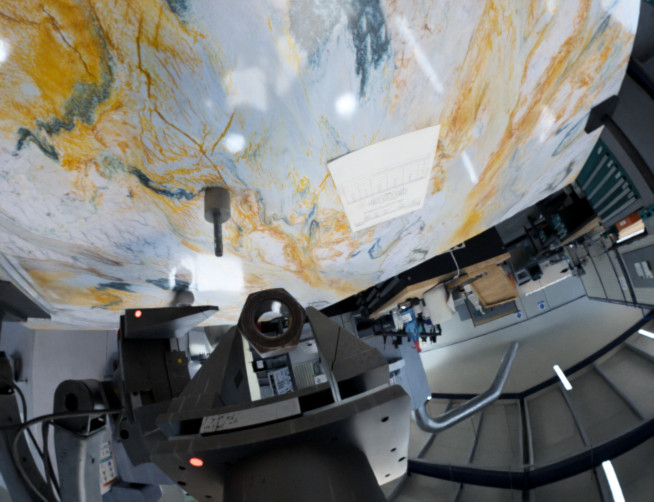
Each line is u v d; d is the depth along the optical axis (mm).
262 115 135
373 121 162
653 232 526
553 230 2367
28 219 105
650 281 925
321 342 118
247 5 65
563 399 3415
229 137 143
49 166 86
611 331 3089
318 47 97
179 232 227
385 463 76
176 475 53
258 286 482
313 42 94
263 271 409
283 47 93
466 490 2590
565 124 172
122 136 104
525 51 93
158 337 190
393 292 1213
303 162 191
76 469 102
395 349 2949
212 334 3266
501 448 3346
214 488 58
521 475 2015
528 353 4891
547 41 77
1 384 91
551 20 58
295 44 93
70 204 125
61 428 114
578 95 123
